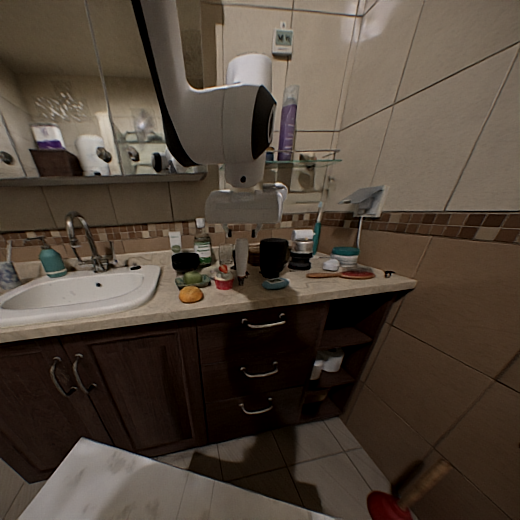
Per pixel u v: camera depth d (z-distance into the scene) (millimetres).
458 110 472
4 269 685
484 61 426
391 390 718
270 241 615
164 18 192
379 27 619
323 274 644
